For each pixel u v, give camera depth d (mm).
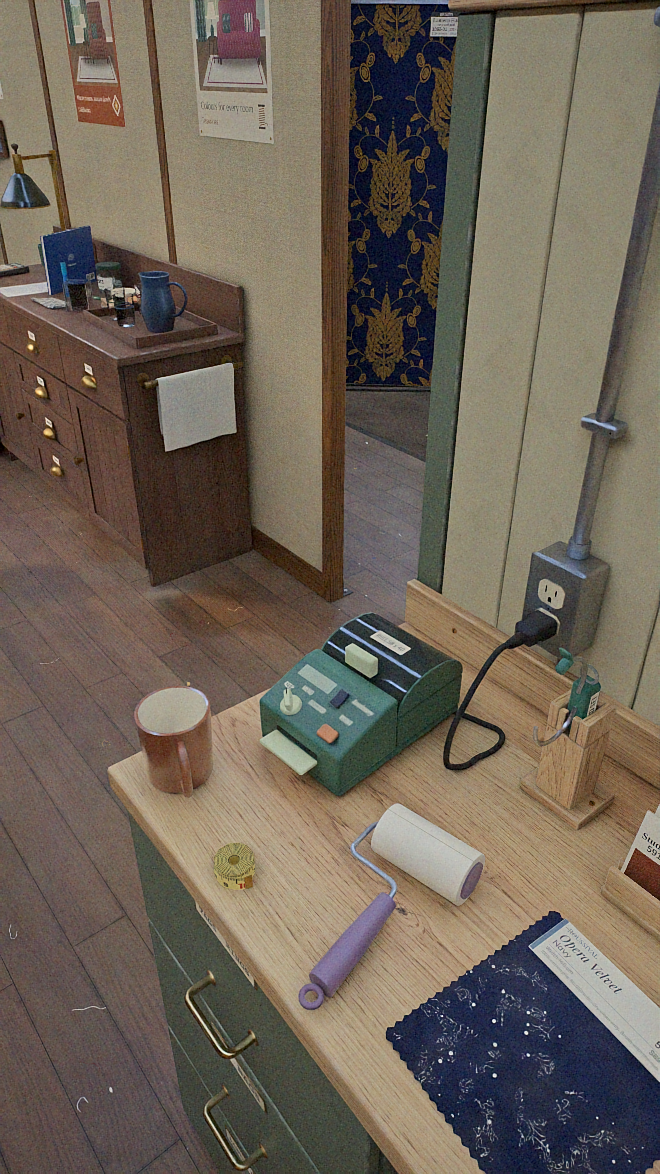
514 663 1020
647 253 717
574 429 858
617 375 771
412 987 707
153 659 2553
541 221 806
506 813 873
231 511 2989
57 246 3053
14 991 1632
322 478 2608
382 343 2717
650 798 893
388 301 2644
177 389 2547
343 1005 693
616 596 888
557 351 842
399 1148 603
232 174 2454
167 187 2759
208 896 784
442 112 2356
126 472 2690
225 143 2430
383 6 2226
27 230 3895
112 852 1921
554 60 741
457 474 1021
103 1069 1506
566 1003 694
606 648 924
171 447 2623
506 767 931
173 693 909
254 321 2625
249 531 3087
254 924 758
